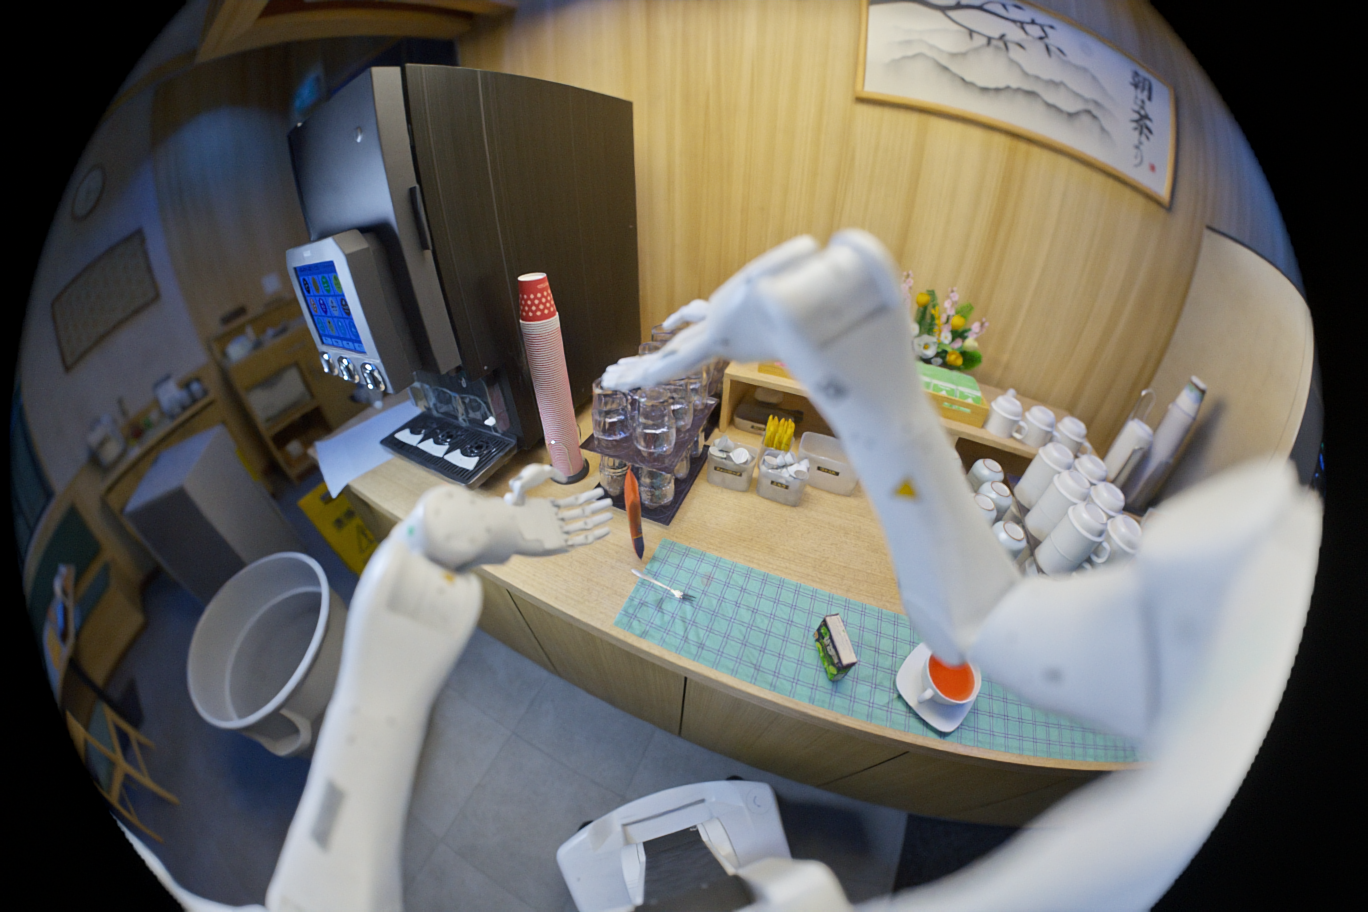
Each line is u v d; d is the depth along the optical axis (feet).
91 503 2.590
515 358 2.539
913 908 0.189
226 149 3.695
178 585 4.315
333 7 1.483
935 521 0.843
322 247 1.419
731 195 3.362
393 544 0.931
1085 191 1.864
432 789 3.092
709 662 1.907
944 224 2.699
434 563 1.046
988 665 0.692
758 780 3.370
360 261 1.466
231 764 2.474
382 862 0.507
